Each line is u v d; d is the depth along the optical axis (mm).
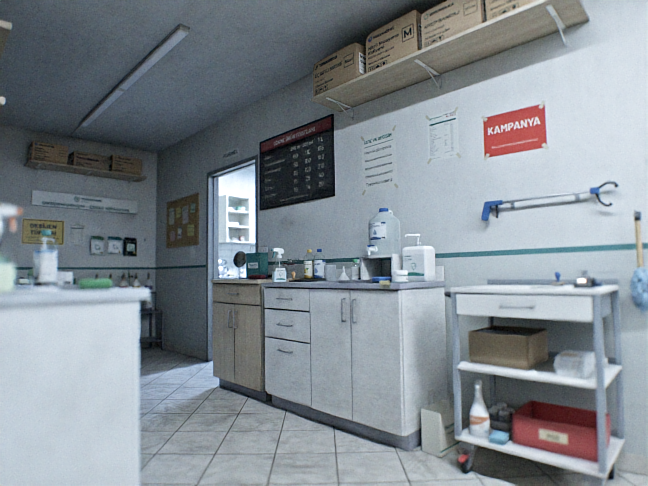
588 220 1952
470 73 2417
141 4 2464
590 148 1956
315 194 3309
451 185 2480
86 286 1250
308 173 3378
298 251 3437
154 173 5535
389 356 2148
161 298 5287
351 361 2333
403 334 2124
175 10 2538
